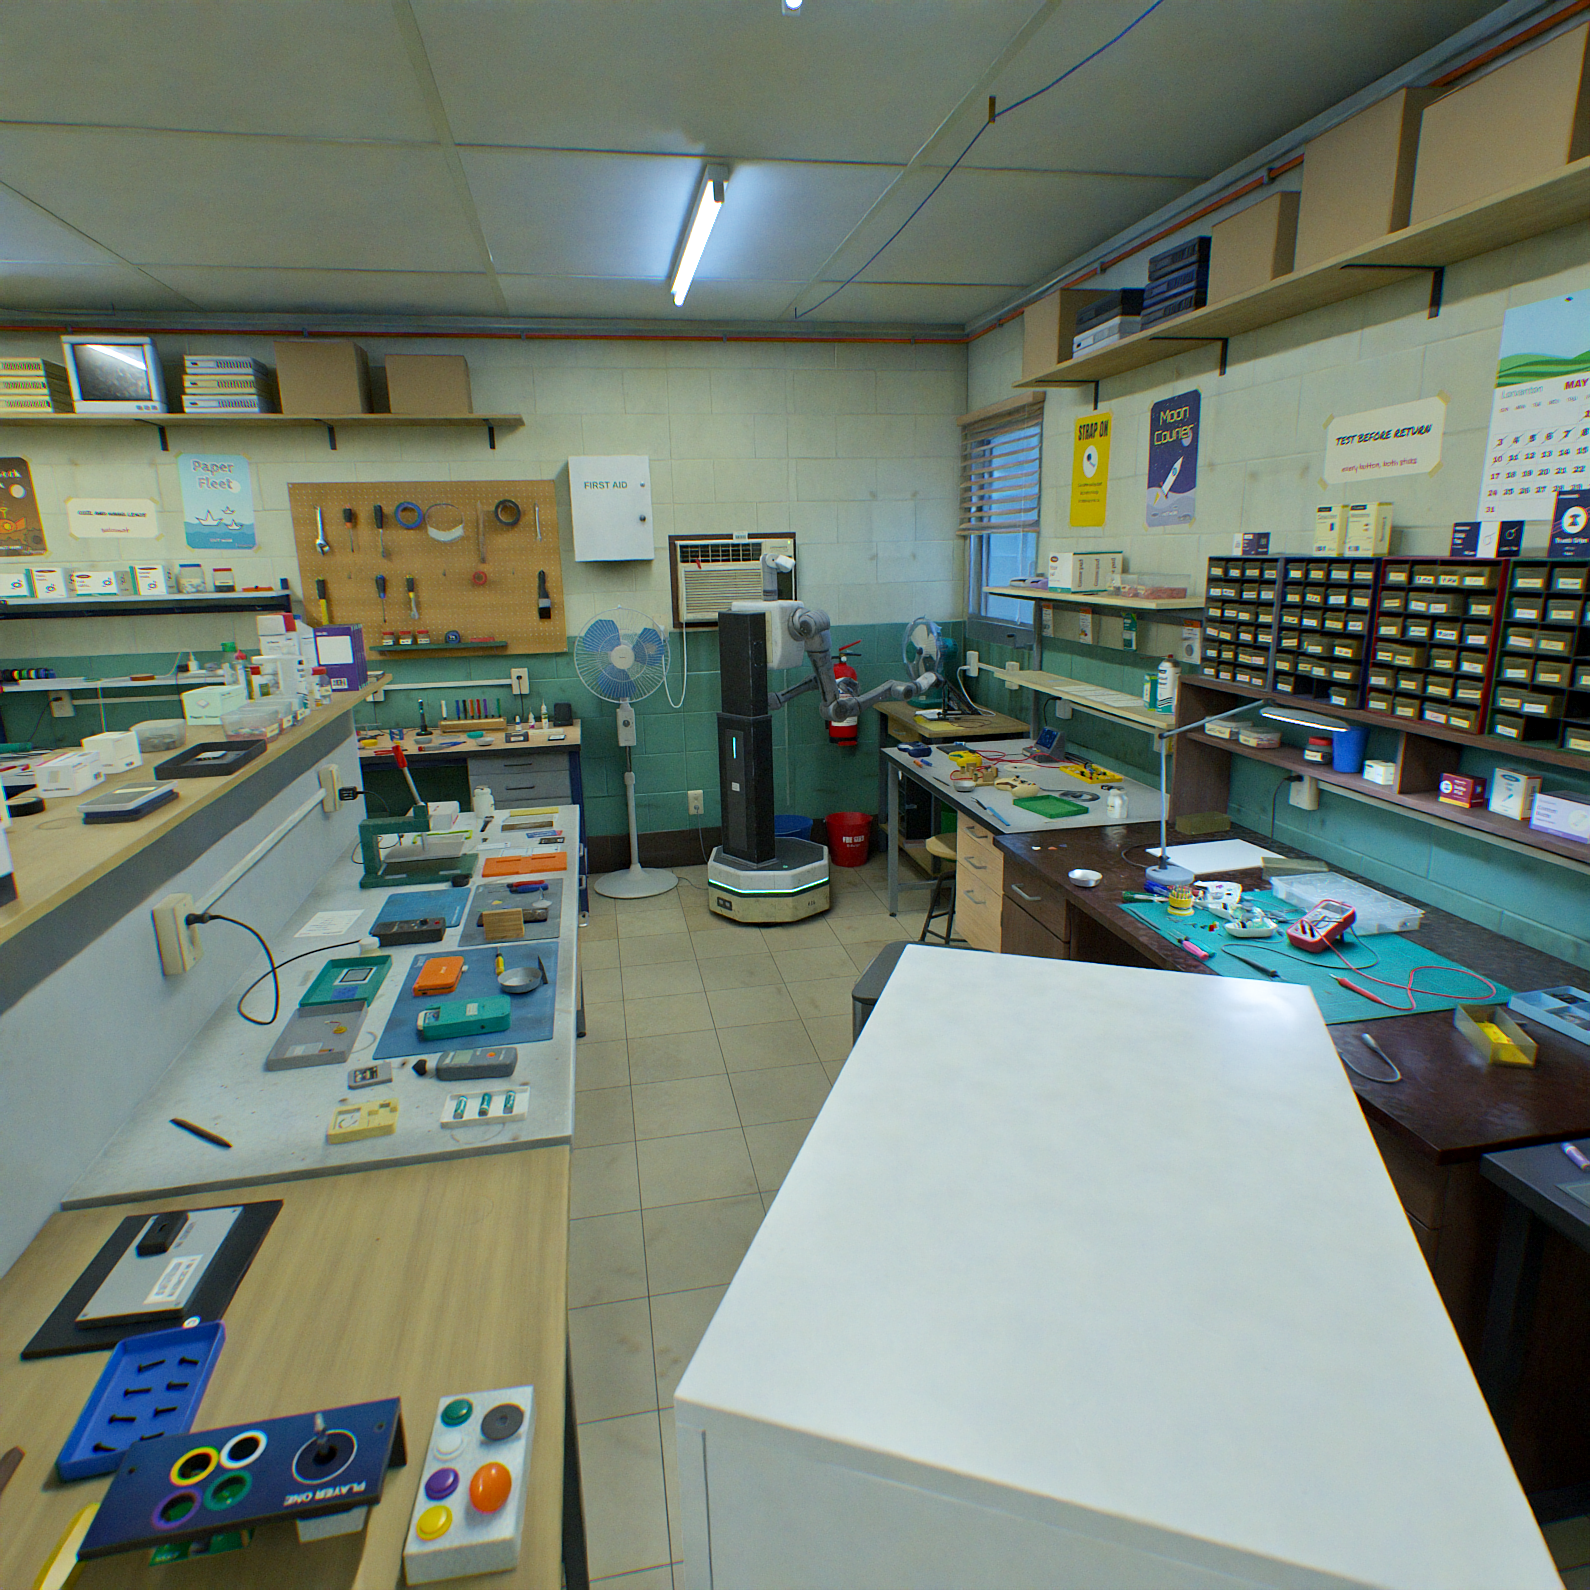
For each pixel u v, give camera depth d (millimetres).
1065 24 1994
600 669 4801
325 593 4437
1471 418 2127
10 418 3888
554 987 1868
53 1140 1283
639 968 3886
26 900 1071
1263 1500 710
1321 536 2410
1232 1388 803
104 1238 1213
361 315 4237
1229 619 2714
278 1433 857
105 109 2267
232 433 4274
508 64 2098
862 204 3018
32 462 4160
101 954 1434
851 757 5149
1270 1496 713
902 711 4809
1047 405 4019
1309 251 2215
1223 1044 1340
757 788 4171
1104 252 3467
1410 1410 779
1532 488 1998
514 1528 807
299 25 1927
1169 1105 1200
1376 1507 703
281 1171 1336
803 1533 800
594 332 4451
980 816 3141
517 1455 870
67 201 2839
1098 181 2878
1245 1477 727
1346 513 2344
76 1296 1106
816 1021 3418
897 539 4930
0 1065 1185
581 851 2945
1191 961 2034
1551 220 1859
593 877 4976
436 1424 903
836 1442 767
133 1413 960
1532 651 1858
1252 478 2827
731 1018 3455
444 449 4445
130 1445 850
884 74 2185
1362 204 2059
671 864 5098
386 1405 882
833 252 3502
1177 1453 747
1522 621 1861
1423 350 2235
